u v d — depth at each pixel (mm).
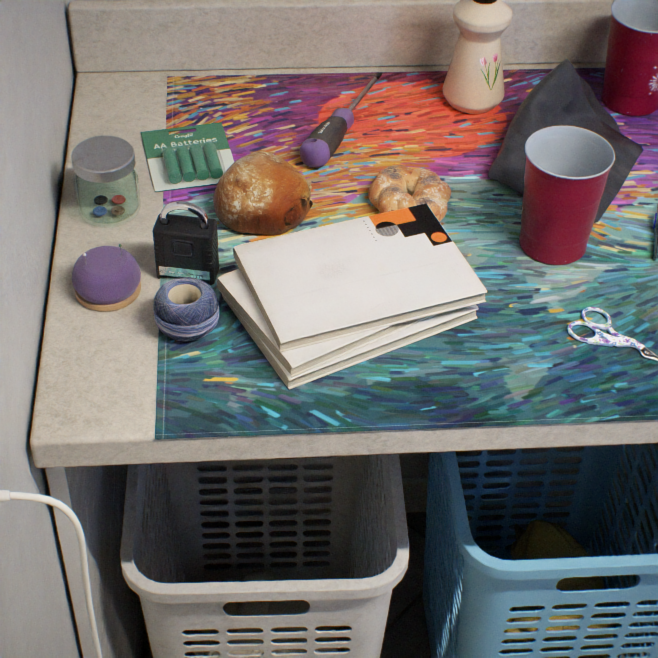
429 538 1924
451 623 1716
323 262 1251
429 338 1242
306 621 1486
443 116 1518
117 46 1545
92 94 1536
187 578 2014
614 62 1493
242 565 2145
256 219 1328
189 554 1989
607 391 1196
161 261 1277
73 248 1329
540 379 1205
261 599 1423
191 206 1239
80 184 1407
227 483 1892
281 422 1158
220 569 2024
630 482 1824
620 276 1315
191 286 1228
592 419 1169
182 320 1200
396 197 1358
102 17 1517
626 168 1442
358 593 1424
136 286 1261
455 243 1347
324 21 1542
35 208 1250
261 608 1884
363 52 1576
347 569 2013
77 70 1565
